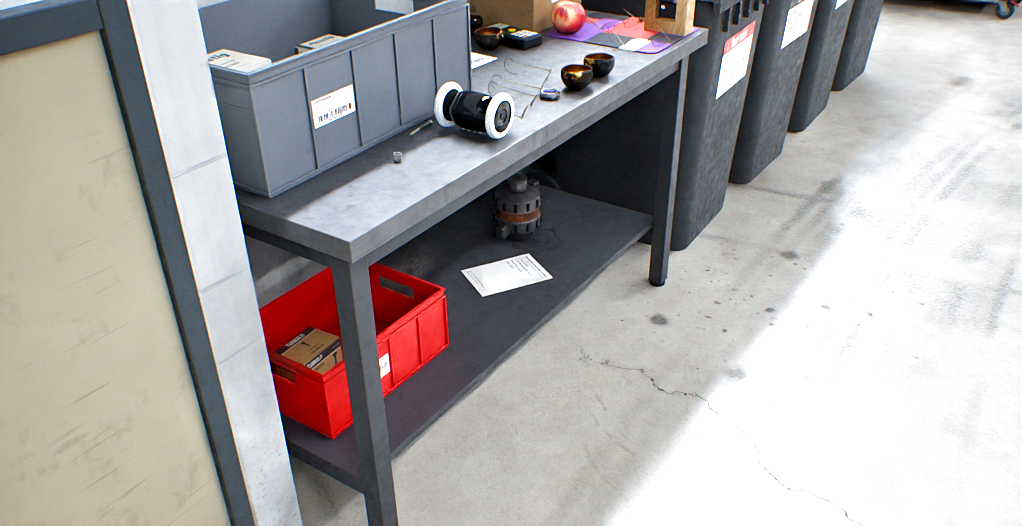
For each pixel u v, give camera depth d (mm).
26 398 1136
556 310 2232
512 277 2348
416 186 1504
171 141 1239
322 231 1369
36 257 1091
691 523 1887
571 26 2236
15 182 1041
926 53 4695
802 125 3752
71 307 1152
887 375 2318
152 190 1190
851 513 1905
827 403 2223
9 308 1081
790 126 3760
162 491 1383
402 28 1627
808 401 2231
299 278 2346
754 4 2667
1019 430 2126
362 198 1467
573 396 2261
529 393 2274
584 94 1889
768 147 3383
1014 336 2461
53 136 1063
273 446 1619
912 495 1948
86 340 1186
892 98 4112
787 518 1896
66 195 1100
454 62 1801
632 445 2100
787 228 3026
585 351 2428
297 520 1748
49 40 1013
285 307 1989
